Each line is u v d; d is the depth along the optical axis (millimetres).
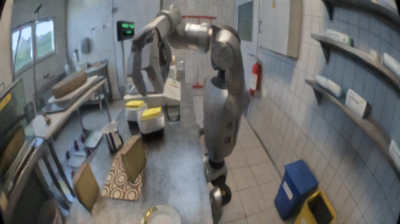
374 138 241
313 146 1028
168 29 264
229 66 334
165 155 575
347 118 604
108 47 2786
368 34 260
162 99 876
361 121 365
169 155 576
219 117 528
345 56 568
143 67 224
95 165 473
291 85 1370
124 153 393
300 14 1015
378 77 233
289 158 1420
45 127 609
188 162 550
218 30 339
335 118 745
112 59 2924
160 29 233
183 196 426
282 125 1582
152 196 414
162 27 239
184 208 392
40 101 1391
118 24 659
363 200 314
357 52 348
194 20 2923
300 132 1238
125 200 383
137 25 2672
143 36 248
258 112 2233
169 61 305
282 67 1515
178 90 1046
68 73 2396
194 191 444
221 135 562
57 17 1686
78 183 275
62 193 655
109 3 2367
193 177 491
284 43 1180
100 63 2863
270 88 1837
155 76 234
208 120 595
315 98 999
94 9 2301
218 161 692
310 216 701
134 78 260
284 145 1534
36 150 397
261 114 2133
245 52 2606
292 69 1325
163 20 243
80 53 2617
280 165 1601
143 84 271
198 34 317
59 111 845
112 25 2605
